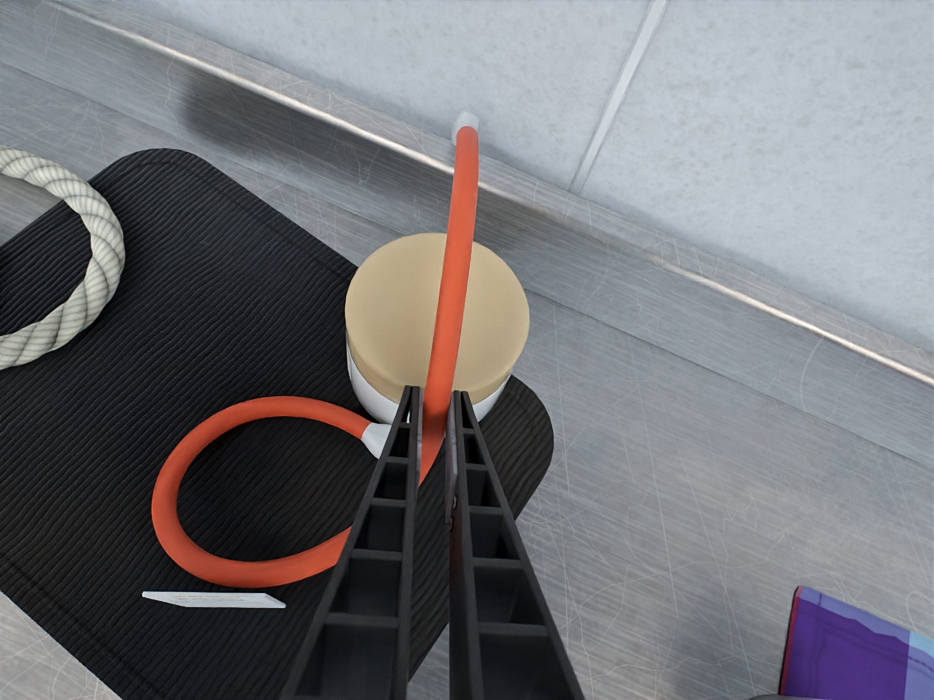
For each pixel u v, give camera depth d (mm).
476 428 160
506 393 239
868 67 162
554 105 212
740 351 242
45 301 226
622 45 185
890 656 221
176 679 183
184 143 268
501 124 228
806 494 244
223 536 202
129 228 244
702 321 236
